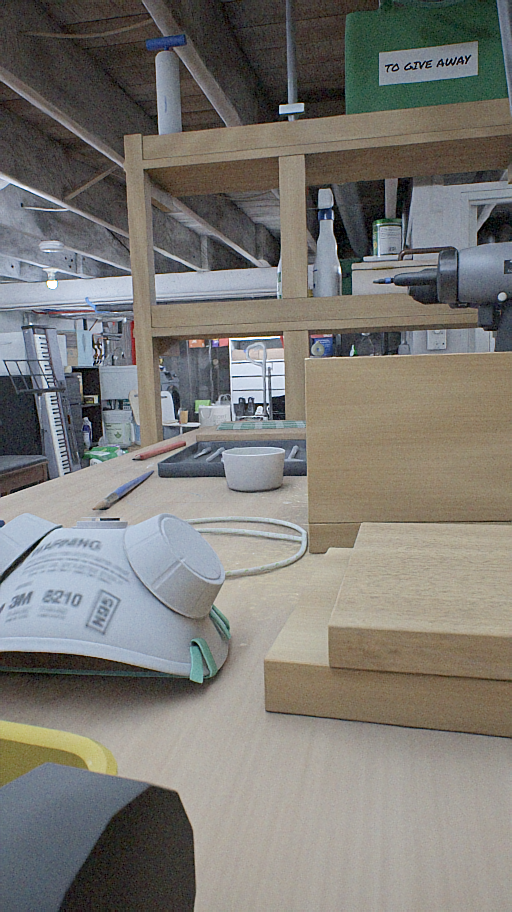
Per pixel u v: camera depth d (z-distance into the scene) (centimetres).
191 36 147.7
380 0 122.7
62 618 22.6
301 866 15.6
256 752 20.3
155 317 138.1
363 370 39.5
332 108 230.7
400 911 14.2
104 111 212.0
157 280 503.6
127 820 6.6
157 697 23.9
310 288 480.0
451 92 126.0
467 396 39.2
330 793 18.2
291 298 132.2
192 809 17.8
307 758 19.9
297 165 128.6
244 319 134.6
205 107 245.3
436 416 39.5
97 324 723.1
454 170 142.3
